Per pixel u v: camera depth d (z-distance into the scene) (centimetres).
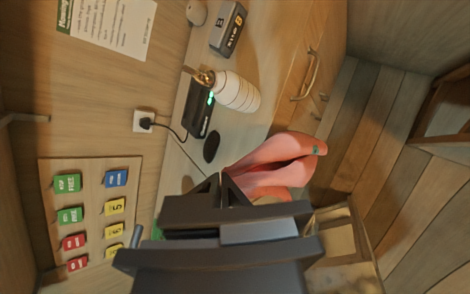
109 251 71.8
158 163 80.2
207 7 56.0
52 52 35.4
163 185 78.9
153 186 83.3
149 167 76.9
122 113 57.9
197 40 59.9
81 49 40.6
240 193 11.0
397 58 63.3
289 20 33.3
